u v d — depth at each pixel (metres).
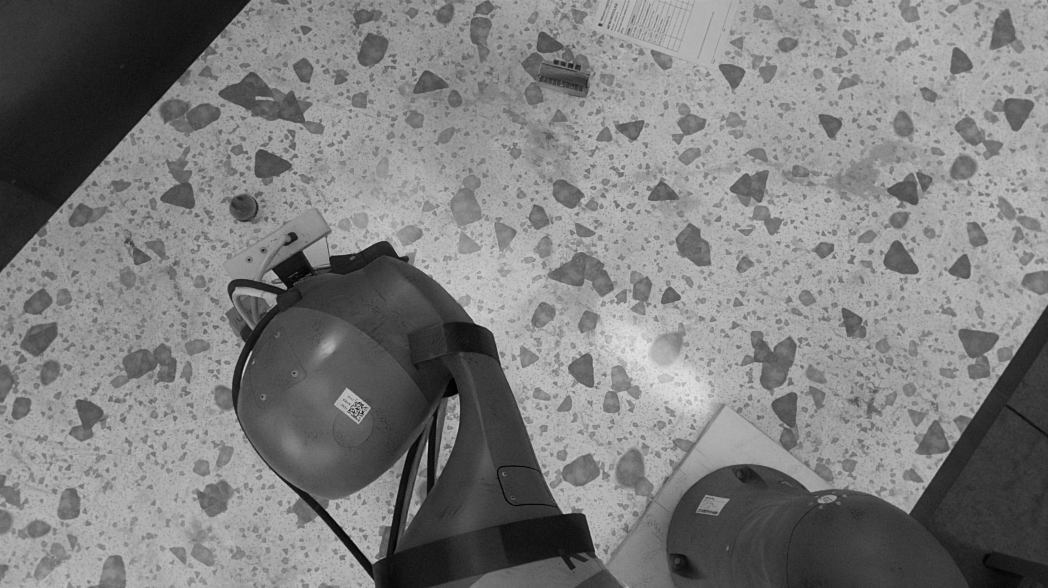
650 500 1.104
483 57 1.223
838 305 1.156
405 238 1.170
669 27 1.233
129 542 1.090
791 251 1.170
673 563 1.059
